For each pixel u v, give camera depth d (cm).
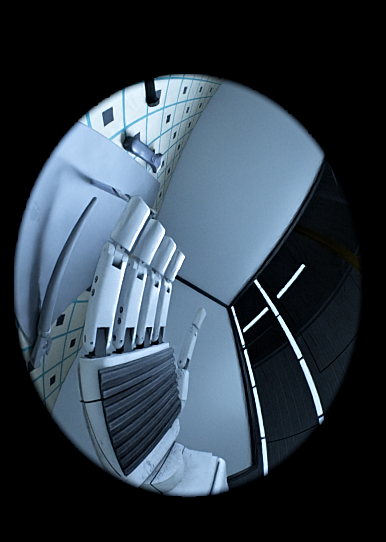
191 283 80.7
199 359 46.1
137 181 24.3
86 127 5.1
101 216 18.2
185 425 26.3
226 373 47.5
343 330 101.2
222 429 28.9
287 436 108.6
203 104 25.1
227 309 87.8
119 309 6.6
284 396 175.7
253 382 245.1
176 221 59.9
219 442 25.0
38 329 8.0
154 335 9.7
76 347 22.4
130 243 6.2
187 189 51.0
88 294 23.8
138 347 7.9
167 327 48.8
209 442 24.3
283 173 38.7
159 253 9.1
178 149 36.6
